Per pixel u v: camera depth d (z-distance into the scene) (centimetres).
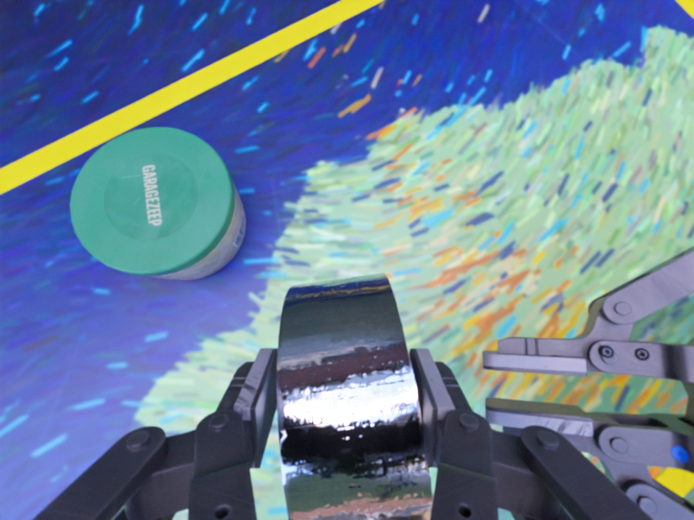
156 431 9.1
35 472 29.2
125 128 36.2
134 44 38.4
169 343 31.9
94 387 30.8
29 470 29.2
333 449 11.3
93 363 31.2
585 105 39.7
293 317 14.0
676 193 37.8
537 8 42.3
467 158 37.5
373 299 14.4
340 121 37.7
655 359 12.5
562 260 35.5
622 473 12.7
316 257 34.3
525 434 9.1
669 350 12.3
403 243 35.1
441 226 35.7
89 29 38.6
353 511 11.3
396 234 35.2
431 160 37.2
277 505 29.5
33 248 33.1
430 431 10.4
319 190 35.8
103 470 7.9
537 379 32.9
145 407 30.6
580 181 37.6
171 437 9.5
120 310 32.3
